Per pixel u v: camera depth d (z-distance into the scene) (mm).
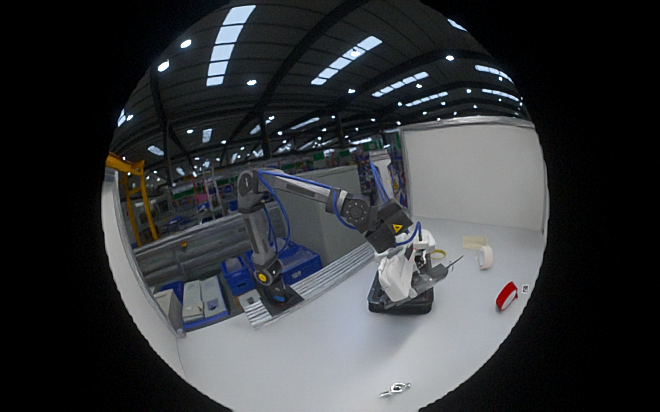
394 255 386
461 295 406
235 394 185
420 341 317
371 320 446
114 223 203
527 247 373
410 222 352
